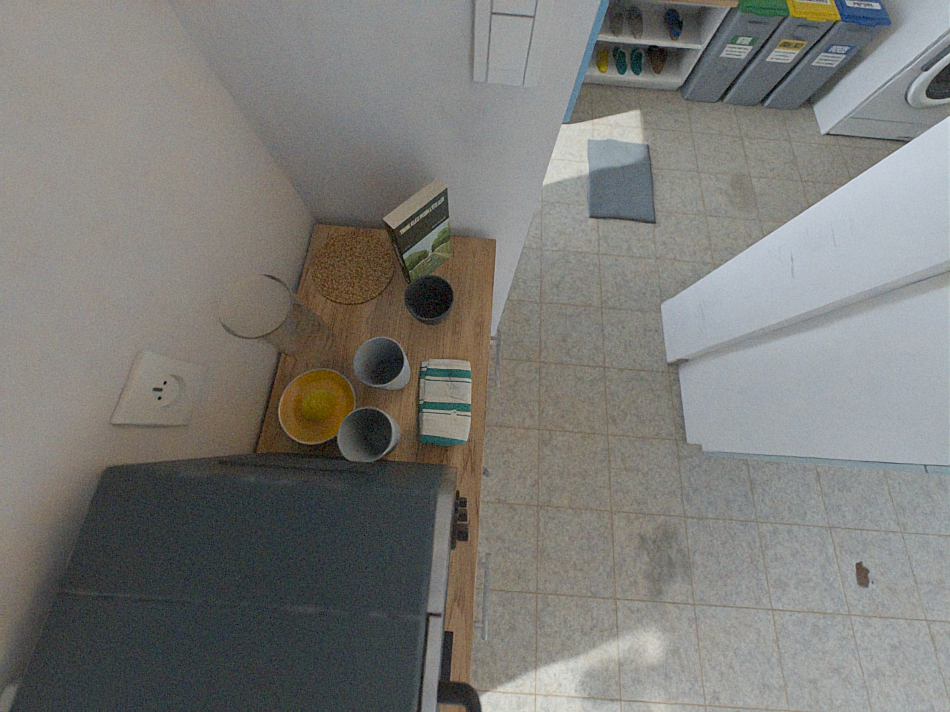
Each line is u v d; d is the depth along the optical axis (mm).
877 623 1227
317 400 497
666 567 1256
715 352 1277
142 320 328
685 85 1989
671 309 1502
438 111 416
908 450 703
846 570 1276
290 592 236
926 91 1669
